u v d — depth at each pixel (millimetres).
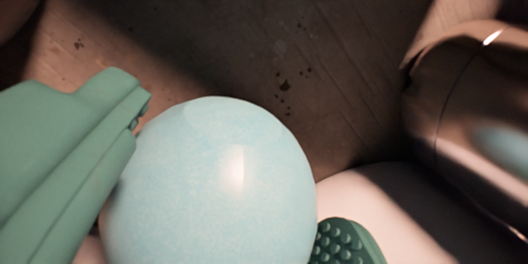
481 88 84
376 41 109
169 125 61
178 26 86
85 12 76
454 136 92
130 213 55
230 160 56
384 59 114
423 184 121
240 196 54
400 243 94
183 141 57
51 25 74
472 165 88
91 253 104
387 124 130
